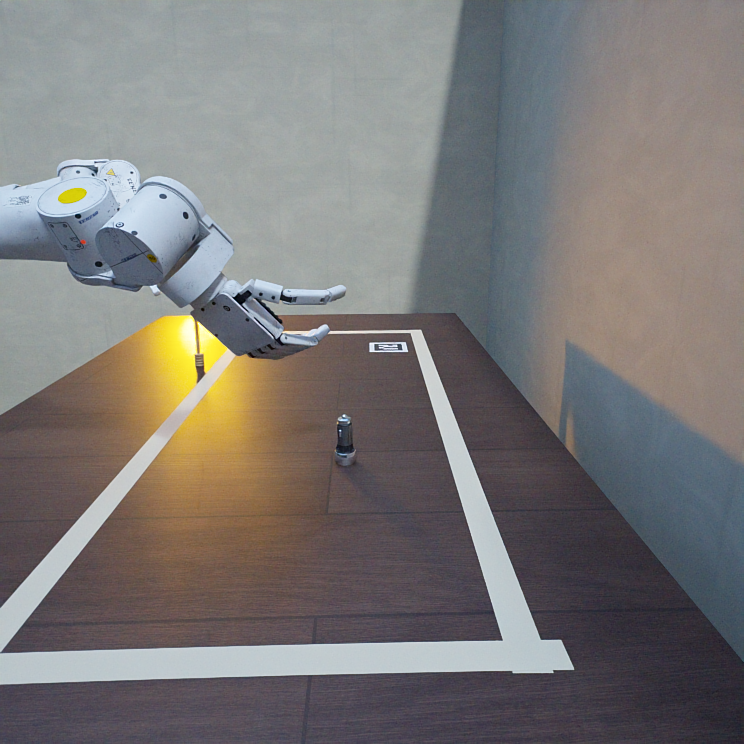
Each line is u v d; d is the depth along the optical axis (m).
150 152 2.584
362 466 0.770
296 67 2.501
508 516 0.649
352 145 2.594
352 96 2.537
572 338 1.681
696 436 1.062
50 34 2.447
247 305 0.658
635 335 1.293
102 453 0.814
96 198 0.618
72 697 0.420
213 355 1.311
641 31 1.259
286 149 2.593
